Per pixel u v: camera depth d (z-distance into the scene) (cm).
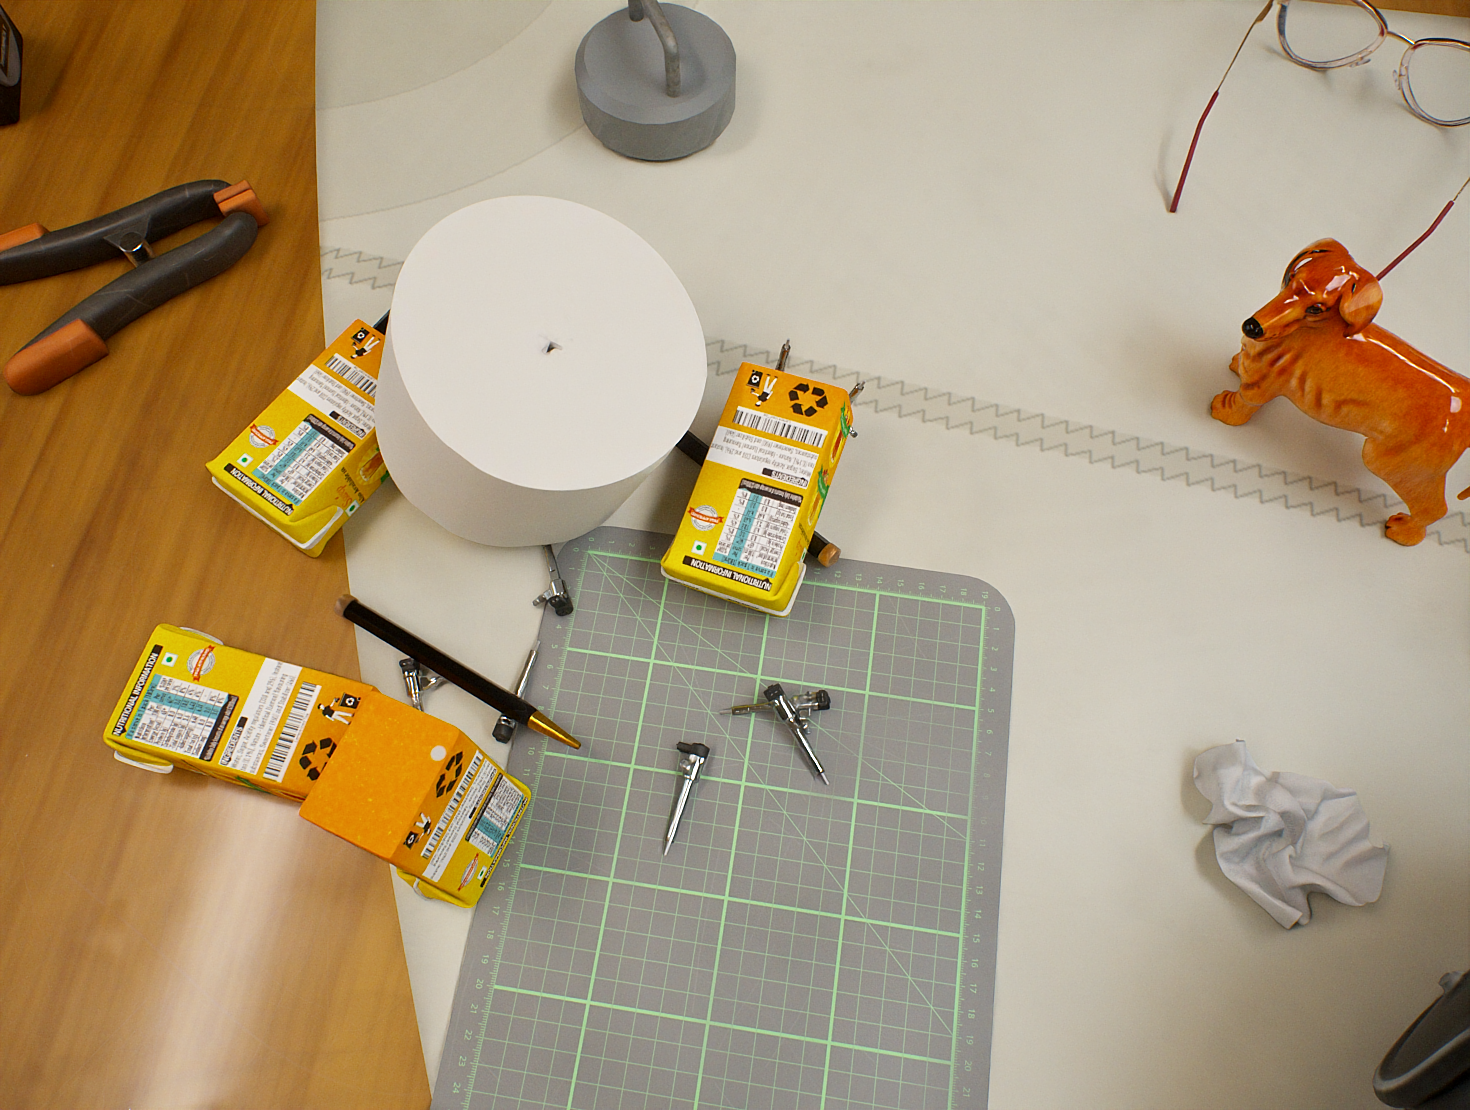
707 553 51.9
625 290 50.3
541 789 52.1
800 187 65.9
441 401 46.3
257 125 68.1
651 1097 47.1
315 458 54.6
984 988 48.7
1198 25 70.6
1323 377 53.3
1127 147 66.9
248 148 67.4
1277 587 56.0
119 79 69.6
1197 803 52.0
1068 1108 47.1
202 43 70.7
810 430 52.4
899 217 65.0
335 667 54.8
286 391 56.1
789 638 54.9
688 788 51.4
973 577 56.0
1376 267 63.4
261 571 56.8
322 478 54.2
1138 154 66.6
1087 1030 48.3
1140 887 50.5
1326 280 50.6
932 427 59.7
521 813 51.1
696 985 48.8
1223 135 67.1
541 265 49.3
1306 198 65.3
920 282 63.2
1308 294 50.8
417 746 42.5
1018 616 55.5
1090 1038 48.1
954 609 55.4
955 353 61.4
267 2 72.0
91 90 69.3
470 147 67.2
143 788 52.6
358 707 49.8
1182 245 64.1
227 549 57.3
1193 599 55.8
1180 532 57.2
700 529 52.2
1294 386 54.7
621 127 64.2
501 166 66.7
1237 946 49.5
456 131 67.7
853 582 56.0
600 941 49.5
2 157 67.3
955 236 64.4
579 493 47.9
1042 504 57.9
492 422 46.8
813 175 66.2
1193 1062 47.8
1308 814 51.1
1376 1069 45.6
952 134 67.3
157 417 60.3
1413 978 49.0
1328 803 51.4
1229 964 49.3
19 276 63.0
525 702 51.9
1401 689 54.0
